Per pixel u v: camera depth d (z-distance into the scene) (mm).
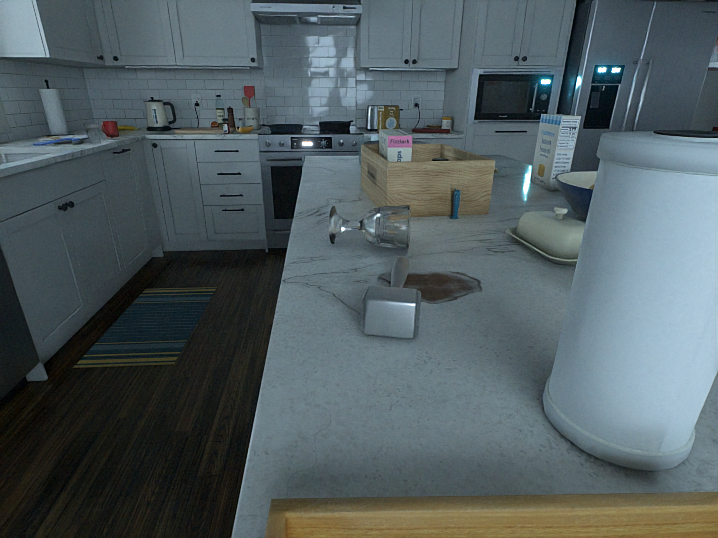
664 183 255
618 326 297
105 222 2420
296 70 3413
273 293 2672
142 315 2393
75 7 2666
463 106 3117
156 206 3150
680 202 253
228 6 2937
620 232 283
